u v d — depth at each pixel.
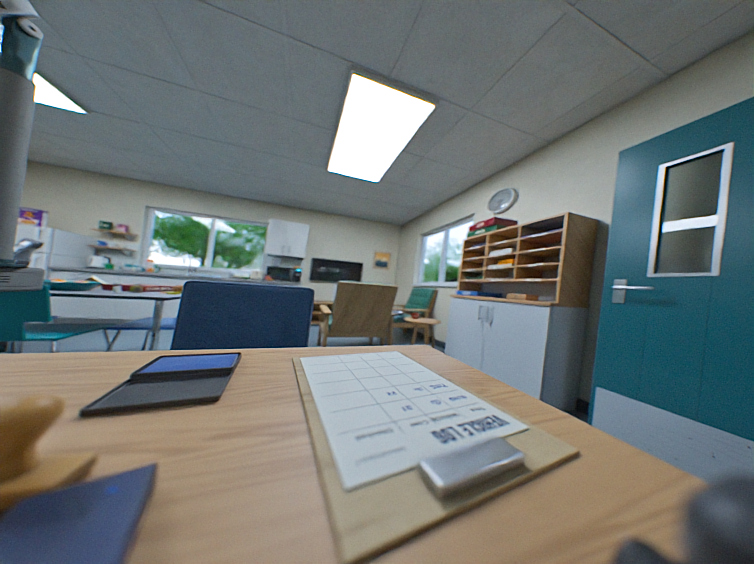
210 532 0.118
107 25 1.141
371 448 0.182
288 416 0.224
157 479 0.146
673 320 0.954
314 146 2.028
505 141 1.789
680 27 0.987
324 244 3.873
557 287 1.328
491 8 0.967
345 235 3.987
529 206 1.874
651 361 0.998
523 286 1.830
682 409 0.906
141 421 0.202
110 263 2.752
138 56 1.294
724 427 0.815
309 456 0.174
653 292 1.017
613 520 0.140
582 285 1.385
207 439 0.185
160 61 1.315
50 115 1.858
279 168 2.469
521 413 0.262
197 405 0.232
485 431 0.216
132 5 1.047
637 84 1.254
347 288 1.828
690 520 0.056
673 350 0.945
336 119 1.679
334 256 3.935
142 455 0.164
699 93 1.098
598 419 1.142
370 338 2.630
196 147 2.175
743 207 0.831
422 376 0.343
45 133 2.112
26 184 2.701
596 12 0.956
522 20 1.001
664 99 1.208
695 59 1.109
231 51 1.229
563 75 1.233
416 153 2.027
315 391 0.272
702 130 0.941
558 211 1.652
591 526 0.135
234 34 1.142
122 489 0.122
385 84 1.332
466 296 1.937
